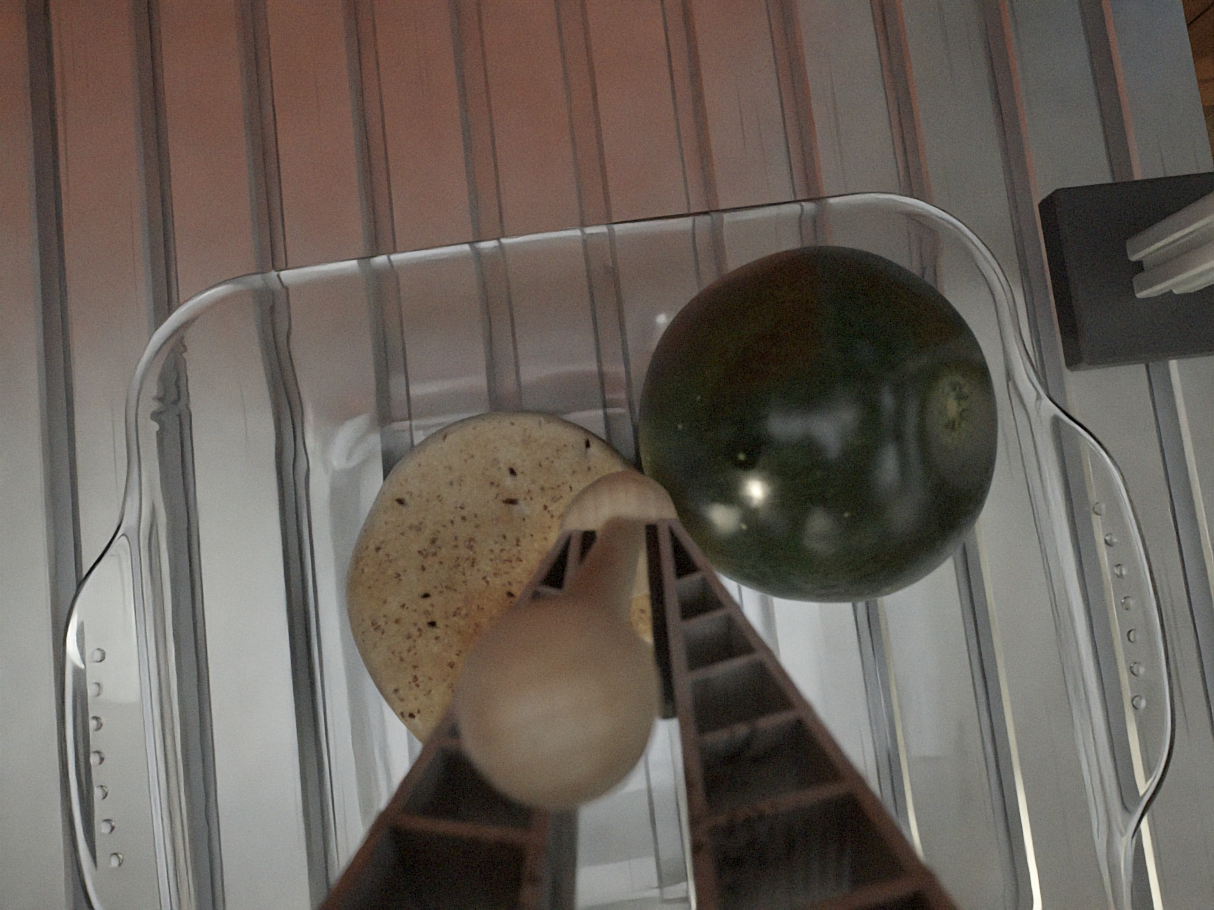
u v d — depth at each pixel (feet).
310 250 0.843
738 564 0.582
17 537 0.810
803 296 0.534
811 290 0.537
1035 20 0.881
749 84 0.868
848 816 0.209
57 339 0.856
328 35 0.866
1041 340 0.881
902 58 0.883
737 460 0.528
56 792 0.787
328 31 0.866
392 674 0.723
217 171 0.849
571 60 0.909
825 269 0.556
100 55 0.859
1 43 0.859
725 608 0.296
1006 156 0.907
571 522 0.411
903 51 0.880
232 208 0.846
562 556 0.362
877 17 0.920
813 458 0.507
